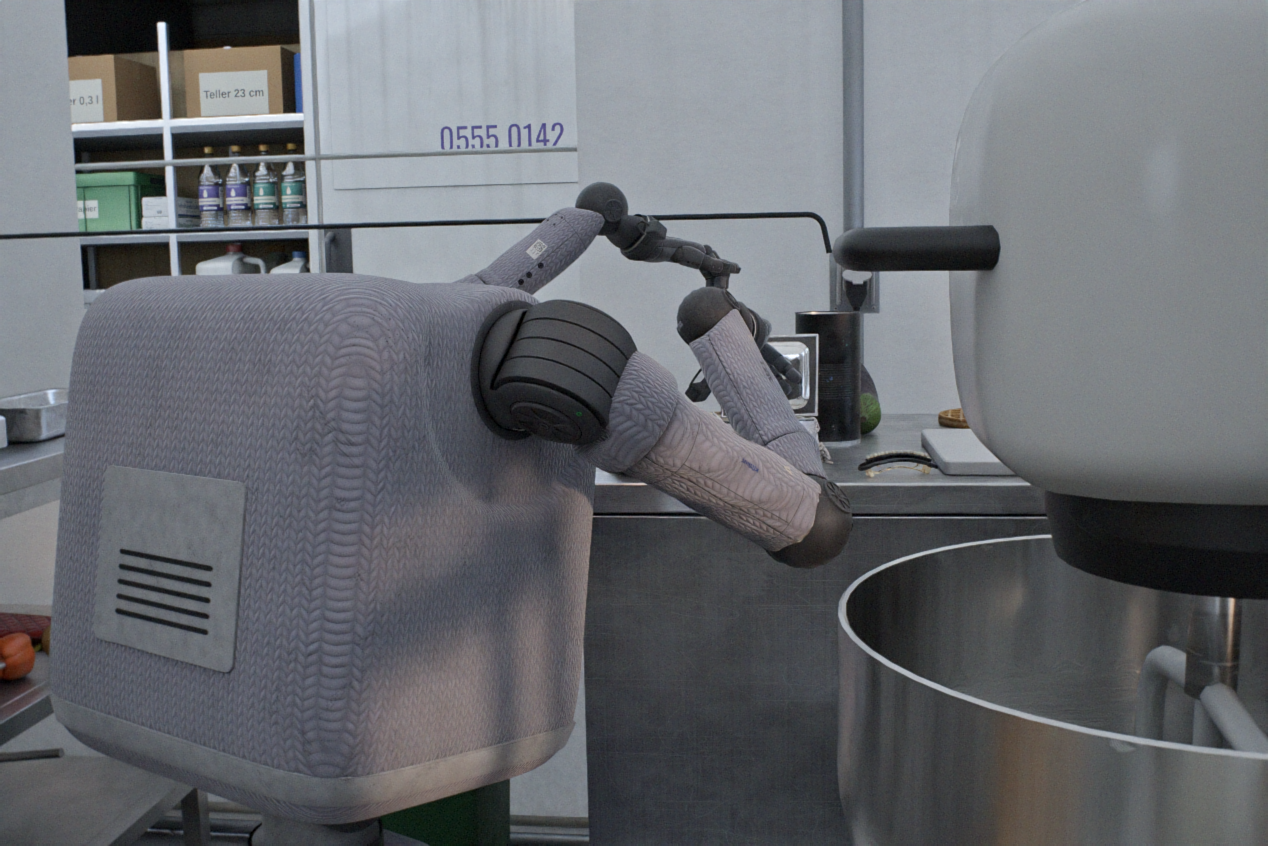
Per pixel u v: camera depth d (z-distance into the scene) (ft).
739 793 5.408
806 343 5.602
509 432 3.593
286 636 3.147
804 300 7.624
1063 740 0.835
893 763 0.972
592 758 5.464
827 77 7.430
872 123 7.434
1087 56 0.875
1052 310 0.901
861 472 5.422
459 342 3.401
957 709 0.899
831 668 5.288
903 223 7.494
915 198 7.469
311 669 3.117
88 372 3.675
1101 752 0.819
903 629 1.314
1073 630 1.410
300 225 7.724
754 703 5.347
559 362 3.337
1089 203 0.875
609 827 5.498
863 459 5.763
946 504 5.142
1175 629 1.393
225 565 3.266
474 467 3.480
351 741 3.130
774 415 4.248
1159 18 0.859
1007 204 0.920
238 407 3.282
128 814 7.359
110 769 8.033
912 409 7.633
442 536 3.327
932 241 0.940
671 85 7.561
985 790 0.884
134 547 3.485
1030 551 1.391
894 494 5.162
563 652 3.821
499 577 3.537
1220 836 0.786
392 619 3.194
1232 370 0.861
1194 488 0.896
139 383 3.526
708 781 5.417
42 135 8.075
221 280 3.487
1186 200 0.852
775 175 7.551
